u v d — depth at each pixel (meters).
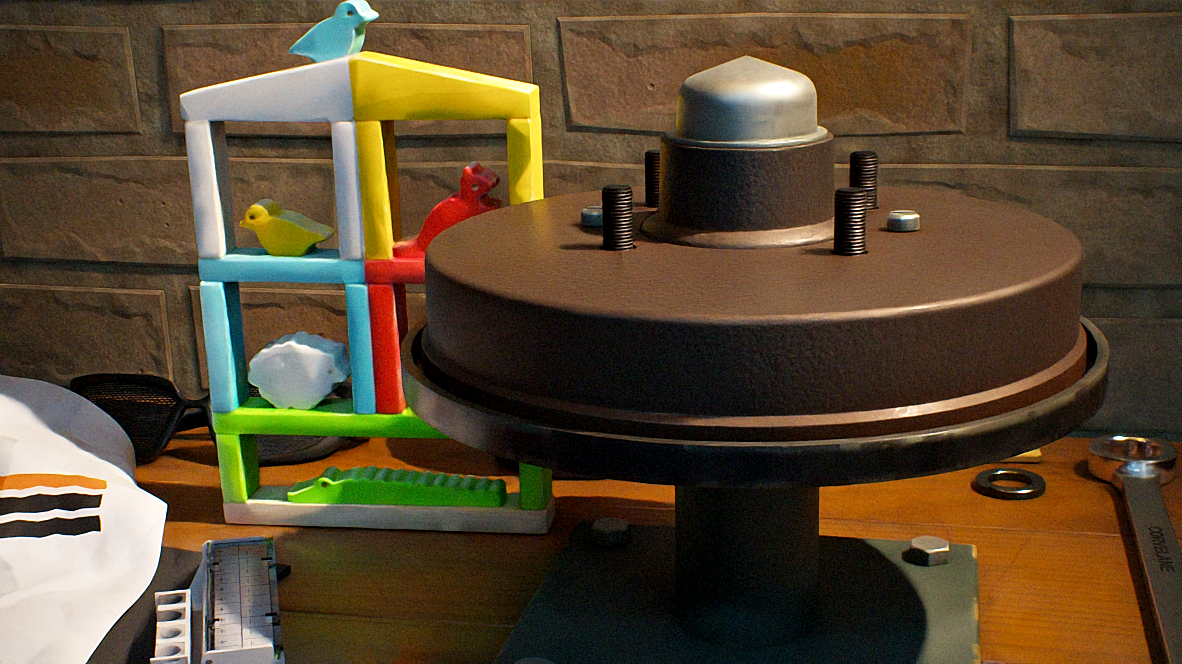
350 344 0.651
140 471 0.752
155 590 0.610
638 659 0.535
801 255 0.483
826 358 0.429
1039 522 0.663
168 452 0.777
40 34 0.893
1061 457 0.737
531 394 0.458
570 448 0.442
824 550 0.619
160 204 0.904
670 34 0.817
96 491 0.632
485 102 0.614
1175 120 0.775
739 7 0.807
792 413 0.433
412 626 0.582
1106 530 0.653
